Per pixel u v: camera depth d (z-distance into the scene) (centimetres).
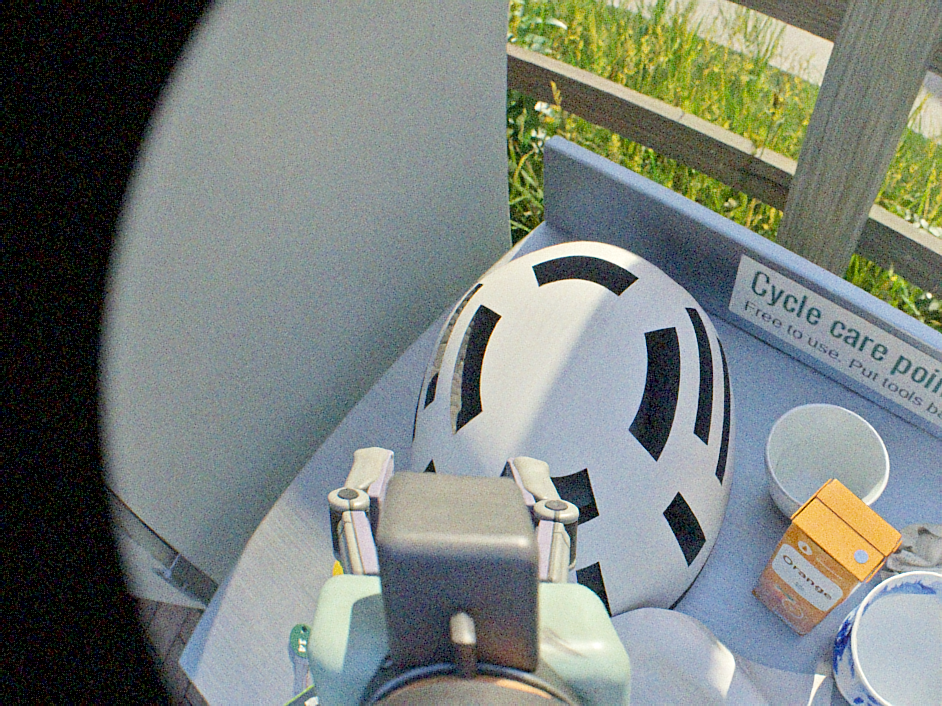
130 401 21.5
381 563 6.7
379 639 7.5
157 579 28.9
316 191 33.2
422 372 42.5
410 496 7.9
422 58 36.1
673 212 46.8
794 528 32.4
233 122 22.8
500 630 7.6
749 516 44.2
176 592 31.5
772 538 43.8
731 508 44.2
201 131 20.5
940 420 50.3
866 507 33.5
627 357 34.4
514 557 7.6
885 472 41.7
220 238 26.0
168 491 26.9
